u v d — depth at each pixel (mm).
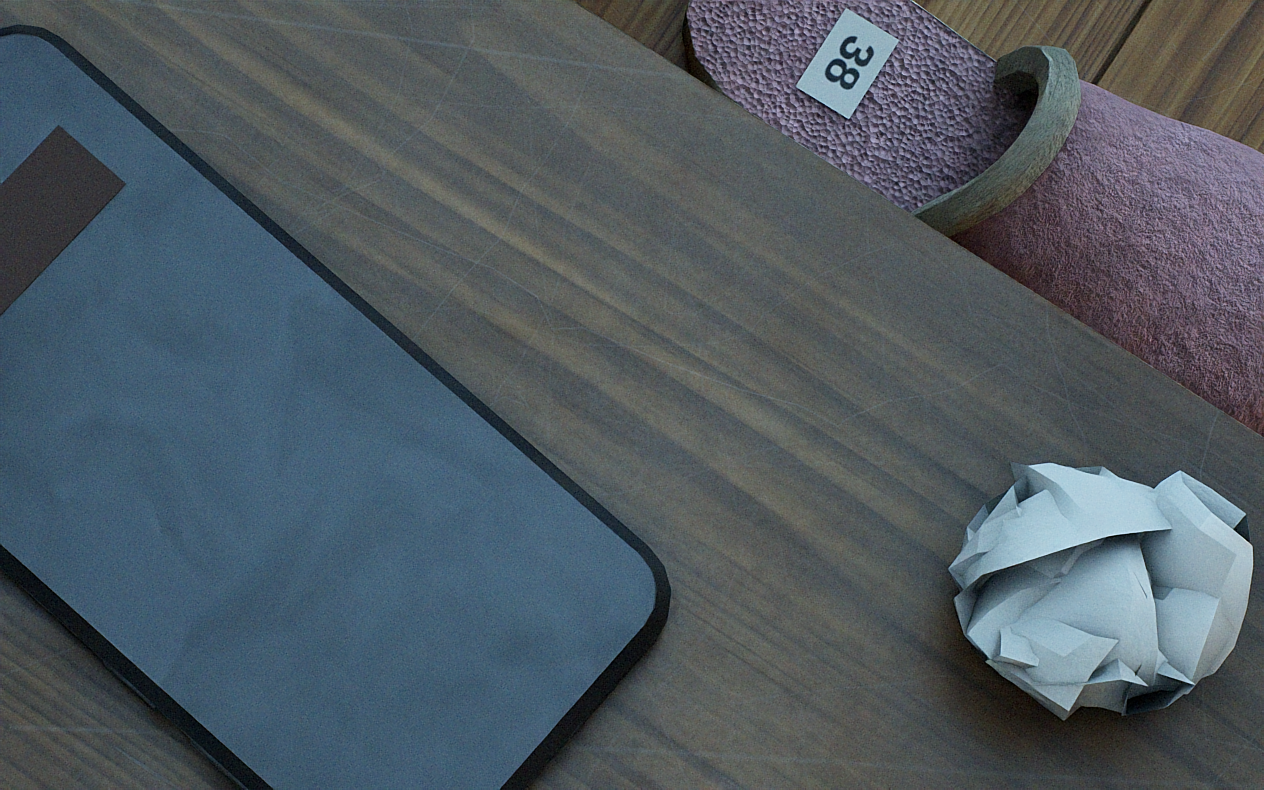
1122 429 633
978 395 634
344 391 621
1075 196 1137
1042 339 637
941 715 619
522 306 635
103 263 625
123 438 617
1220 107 1212
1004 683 621
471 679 608
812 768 616
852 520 628
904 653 622
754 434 631
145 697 609
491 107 644
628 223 640
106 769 612
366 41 647
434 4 649
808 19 1193
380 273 636
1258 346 1144
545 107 645
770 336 635
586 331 634
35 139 631
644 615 612
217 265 626
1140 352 1146
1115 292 1140
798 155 644
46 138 630
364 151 641
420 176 641
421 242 638
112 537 613
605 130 644
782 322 636
